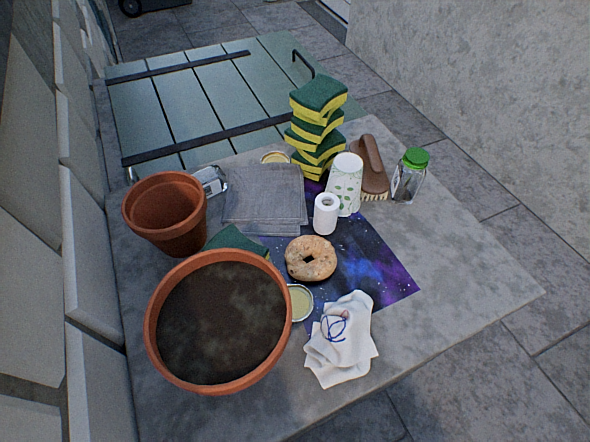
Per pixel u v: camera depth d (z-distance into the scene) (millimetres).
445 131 2043
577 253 1549
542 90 1443
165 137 796
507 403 1169
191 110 861
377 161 623
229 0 3274
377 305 527
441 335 500
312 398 448
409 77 2170
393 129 2081
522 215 1675
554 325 1337
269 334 375
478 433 1115
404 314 520
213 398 448
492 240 604
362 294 514
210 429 426
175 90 916
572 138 1399
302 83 941
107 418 381
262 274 421
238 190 665
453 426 1126
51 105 584
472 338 1304
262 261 404
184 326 380
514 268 570
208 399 447
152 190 551
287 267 553
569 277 1467
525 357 1263
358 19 2452
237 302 398
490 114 1717
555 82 1385
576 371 1234
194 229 517
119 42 2741
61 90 711
